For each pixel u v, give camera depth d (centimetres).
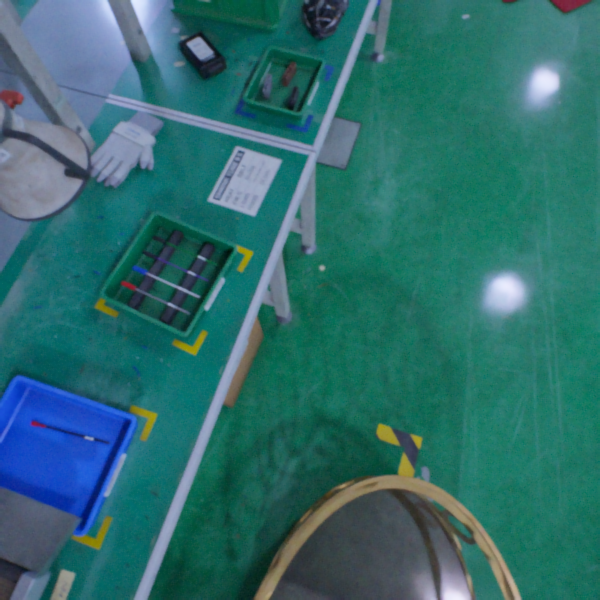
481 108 210.4
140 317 92.5
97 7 124.2
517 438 159.2
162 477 81.8
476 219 190.0
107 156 104.7
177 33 120.2
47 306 93.7
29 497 80.6
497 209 191.5
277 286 144.0
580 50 221.8
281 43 118.3
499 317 174.8
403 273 181.9
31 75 85.2
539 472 155.2
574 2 231.8
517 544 147.7
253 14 117.0
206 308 90.6
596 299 176.7
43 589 68.9
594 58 219.8
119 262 92.0
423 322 174.6
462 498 152.8
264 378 168.1
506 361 168.8
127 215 101.0
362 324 174.8
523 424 160.8
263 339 173.4
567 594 142.6
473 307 176.4
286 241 187.9
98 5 124.5
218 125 109.3
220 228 99.4
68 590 75.8
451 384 166.2
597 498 152.0
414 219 190.5
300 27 120.2
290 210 100.7
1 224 100.8
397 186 196.3
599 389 164.6
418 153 202.1
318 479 155.6
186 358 89.4
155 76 115.1
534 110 209.4
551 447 157.9
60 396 86.4
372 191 195.6
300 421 162.5
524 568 145.3
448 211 191.5
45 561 67.5
